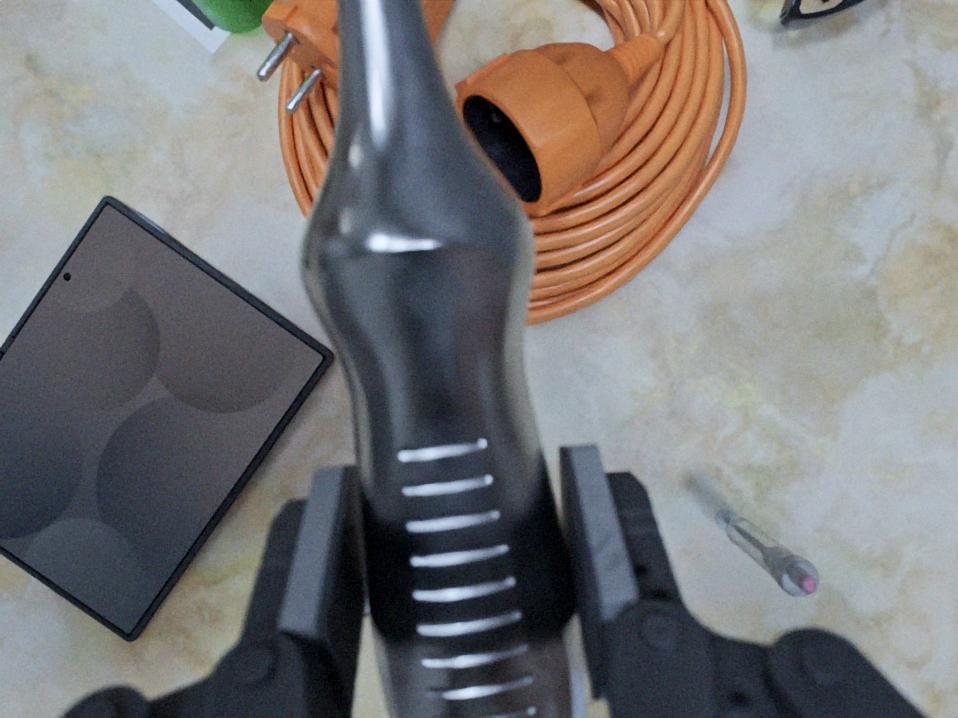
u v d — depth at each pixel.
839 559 0.355
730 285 0.351
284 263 0.350
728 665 0.100
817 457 0.354
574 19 0.347
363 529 0.126
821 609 0.356
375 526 0.121
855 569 0.355
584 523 0.119
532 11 0.347
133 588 0.348
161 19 0.346
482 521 0.117
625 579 0.109
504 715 0.124
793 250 0.351
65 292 0.342
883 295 0.352
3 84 0.346
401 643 0.123
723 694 0.097
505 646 0.121
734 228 0.350
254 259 0.349
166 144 0.348
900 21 0.348
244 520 0.353
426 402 0.112
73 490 0.346
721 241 0.351
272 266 0.350
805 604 0.356
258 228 0.349
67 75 0.346
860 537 0.355
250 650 0.101
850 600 0.356
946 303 0.352
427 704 0.124
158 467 0.346
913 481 0.354
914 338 0.352
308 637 0.108
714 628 0.356
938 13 0.348
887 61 0.349
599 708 0.357
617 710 0.091
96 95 0.347
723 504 0.354
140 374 0.344
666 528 0.354
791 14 0.311
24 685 0.355
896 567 0.356
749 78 0.348
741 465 0.354
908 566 0.356
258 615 0.114
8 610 0.353
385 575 0.122
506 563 0.119
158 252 0.341
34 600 0.353
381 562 0.122
